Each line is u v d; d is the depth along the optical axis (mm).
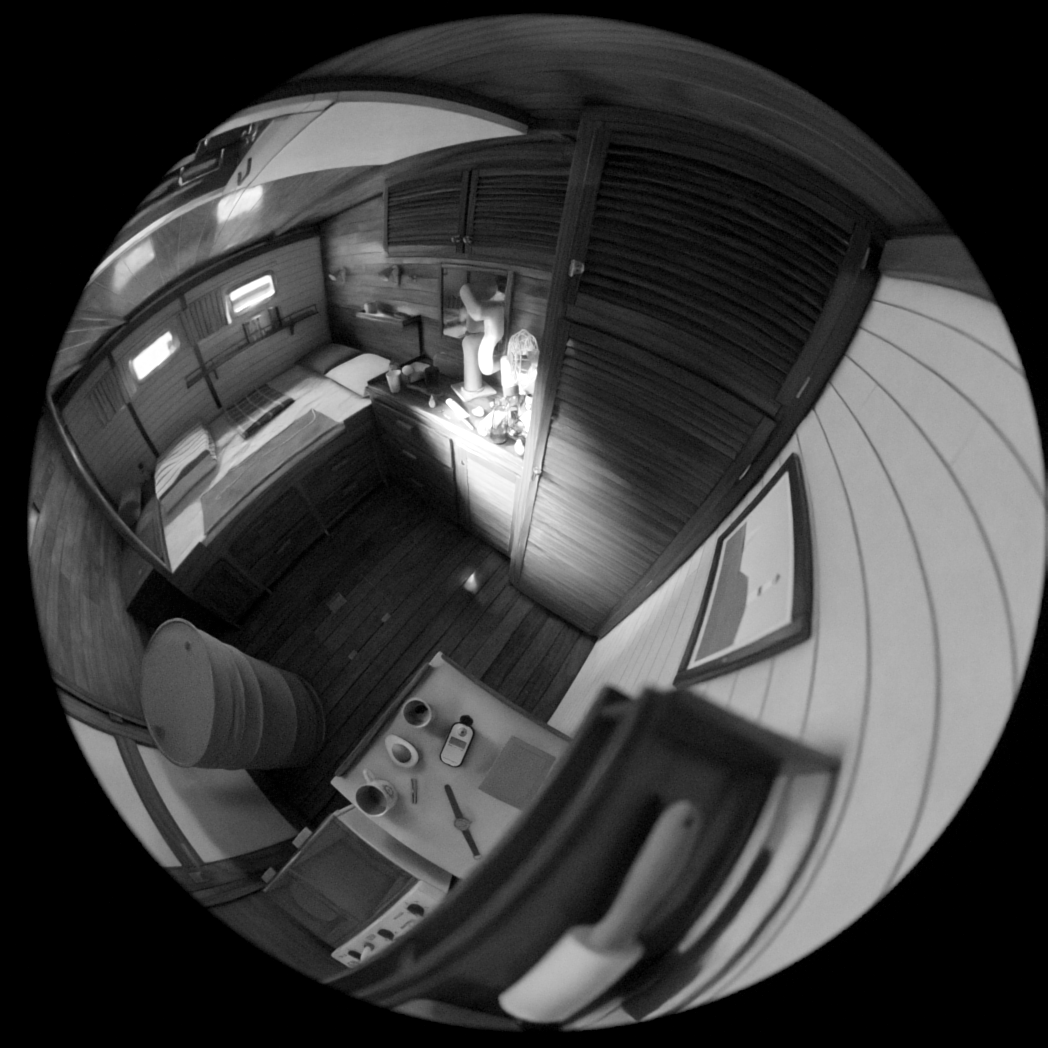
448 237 871
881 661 119
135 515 812
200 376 1140
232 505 1107
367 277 1510
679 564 958
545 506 1126
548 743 690
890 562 152
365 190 802
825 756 105
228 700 576
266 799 697
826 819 72
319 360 1820
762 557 420
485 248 855
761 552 432
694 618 601
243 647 1292
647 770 164
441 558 1933
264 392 1672
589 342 626
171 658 499
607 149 271
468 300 1052
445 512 1968
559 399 792
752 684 283
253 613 1441
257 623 1413
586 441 831
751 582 417
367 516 2032
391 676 1453
